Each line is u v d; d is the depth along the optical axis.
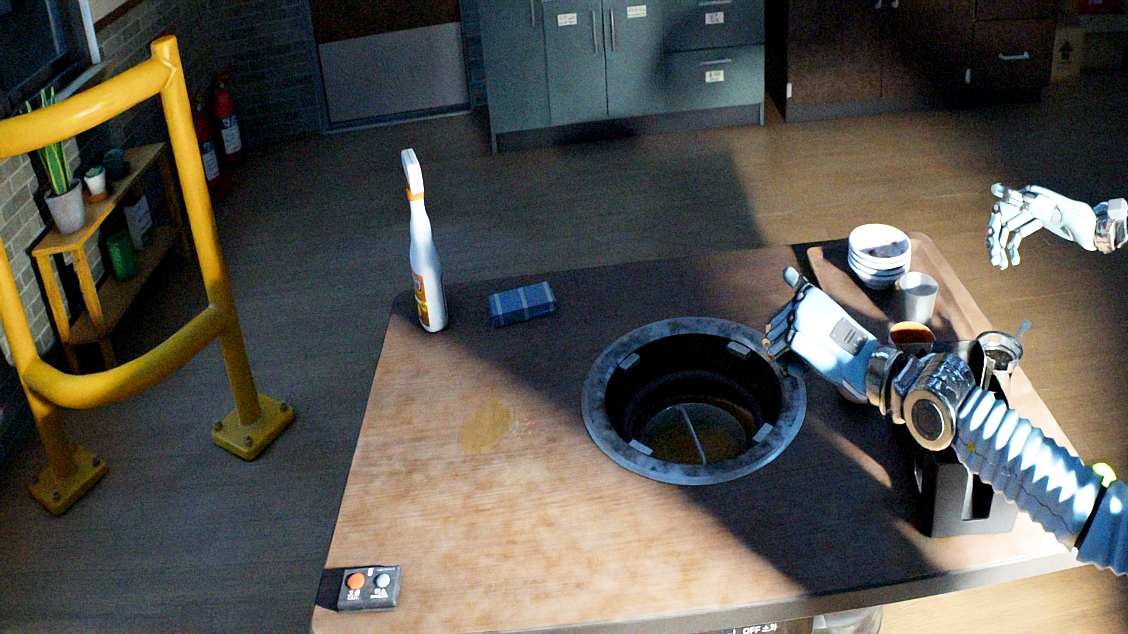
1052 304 2.794
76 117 2.025
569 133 4.331
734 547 1.121
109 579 2.264
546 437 1.344
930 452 1.046
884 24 4.017
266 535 2.360
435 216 3.867
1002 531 1.062
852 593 1.041
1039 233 3.178
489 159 4.317
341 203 4.112
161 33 4.110
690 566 1.105
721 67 4.150
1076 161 3.644
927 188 3.570
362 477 1.315
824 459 1.230
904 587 1.040
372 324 3.196
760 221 3.491
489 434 1.364
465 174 4.202
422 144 4.597
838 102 4.238
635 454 1.286
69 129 2.024
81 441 2.801
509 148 4.358
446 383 1.487
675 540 1.144
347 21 4.745
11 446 2.773
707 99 4.215
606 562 1.128
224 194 4.372
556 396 1.424
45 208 3.077
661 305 1.605
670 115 4.299
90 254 3.400
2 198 2.800
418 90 4.916
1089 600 1.837
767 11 4.414
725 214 3.571
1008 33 4.014
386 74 4.873
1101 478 0.770
